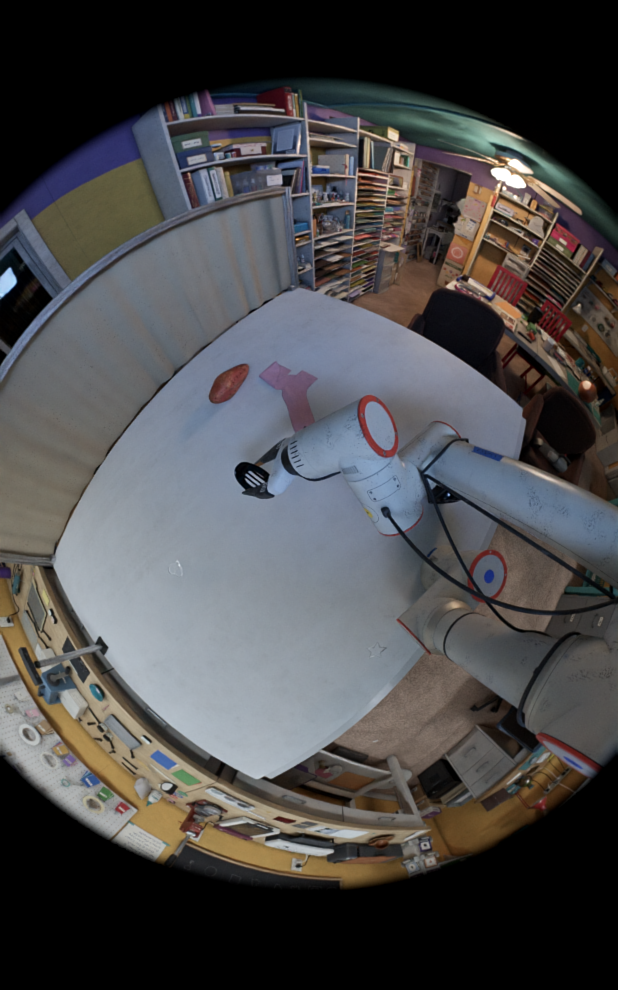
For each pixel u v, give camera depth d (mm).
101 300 358
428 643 318
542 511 160
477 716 937
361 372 760
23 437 348
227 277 658
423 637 331
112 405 640
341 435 258
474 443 671
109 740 305
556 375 982
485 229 988
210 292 663
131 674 486
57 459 513
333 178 711
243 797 288
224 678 502
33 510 470
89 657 511
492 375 1102
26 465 394
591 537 105
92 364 476
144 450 716
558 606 1113
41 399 363
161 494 666
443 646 274
